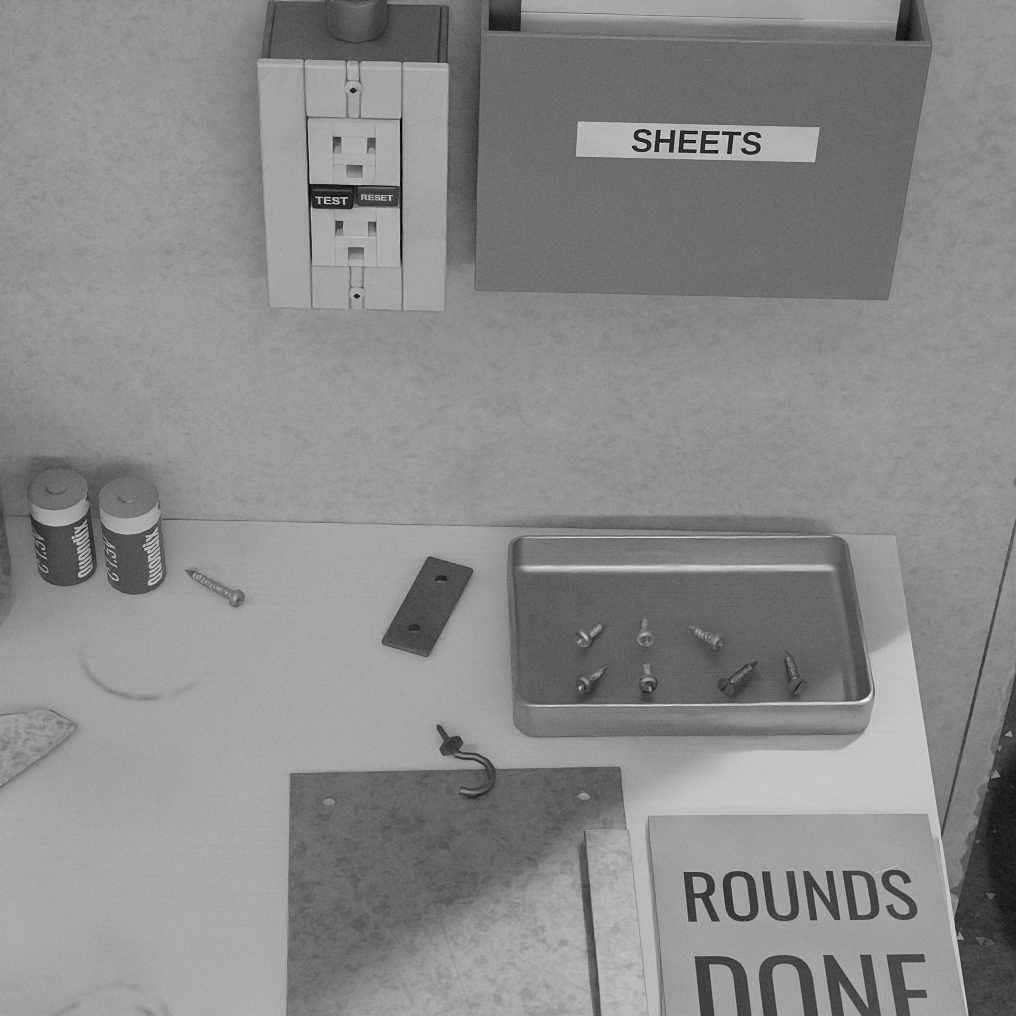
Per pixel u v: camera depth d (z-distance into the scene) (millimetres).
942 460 1114
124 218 1022
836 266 985
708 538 1111
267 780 1033
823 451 1110
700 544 1113
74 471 1092
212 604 1103
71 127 990
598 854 1000
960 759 1254
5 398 1090
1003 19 954
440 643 1090
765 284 992
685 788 1036
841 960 972
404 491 1128
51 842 1008
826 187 958
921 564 1160
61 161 1002
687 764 1045
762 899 992
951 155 998
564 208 966
